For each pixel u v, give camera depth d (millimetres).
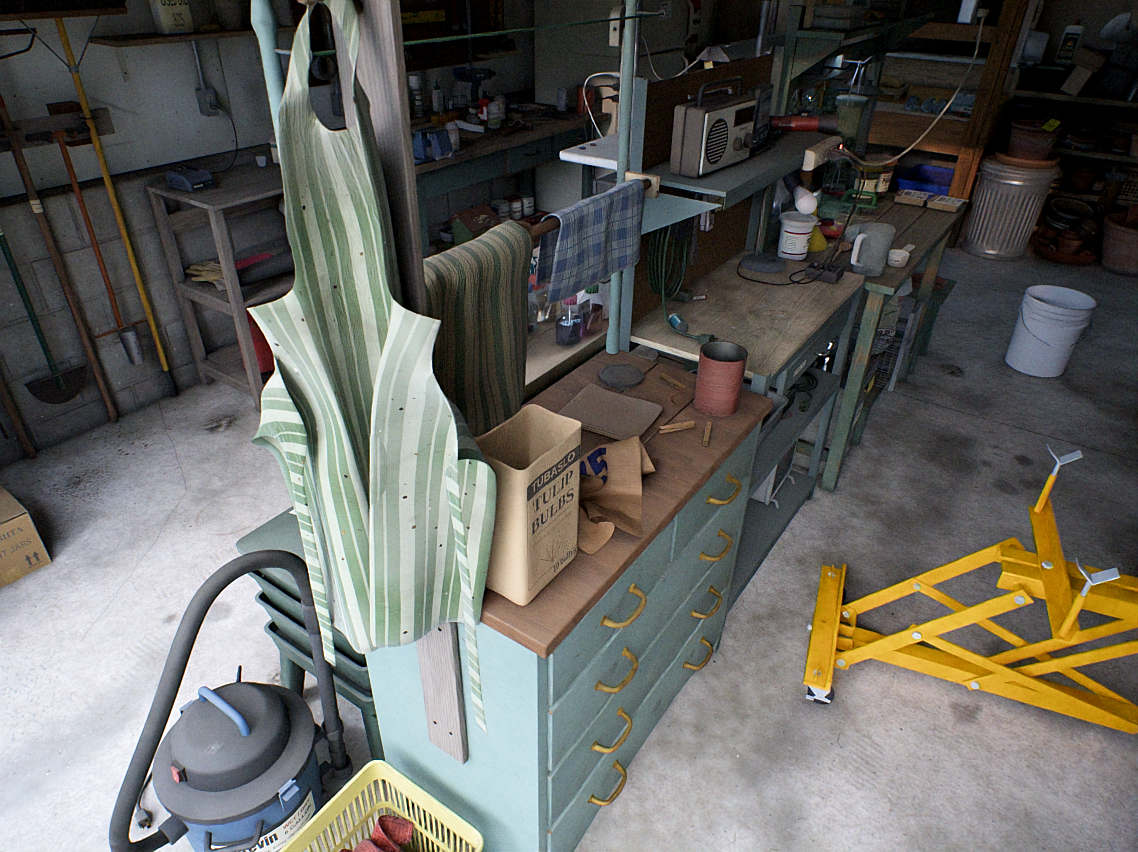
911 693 2109
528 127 4000
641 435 1621
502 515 1118
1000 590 2454
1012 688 2039
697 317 2089
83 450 3024
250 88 3352
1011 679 1968
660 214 1780
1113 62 4953
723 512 1768
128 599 2354
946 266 4948
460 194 4549
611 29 2448
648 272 1965
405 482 1019
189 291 3180
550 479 1124
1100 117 5438
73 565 2476
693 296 2213
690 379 1833
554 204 5038
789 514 2629
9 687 2073
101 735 1954
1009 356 3777
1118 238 4775
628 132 1652
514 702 1266
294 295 893
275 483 2865
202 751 1479
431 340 863
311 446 1038
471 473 1028
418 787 1532
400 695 1515
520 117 4228
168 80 3057
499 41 4392
